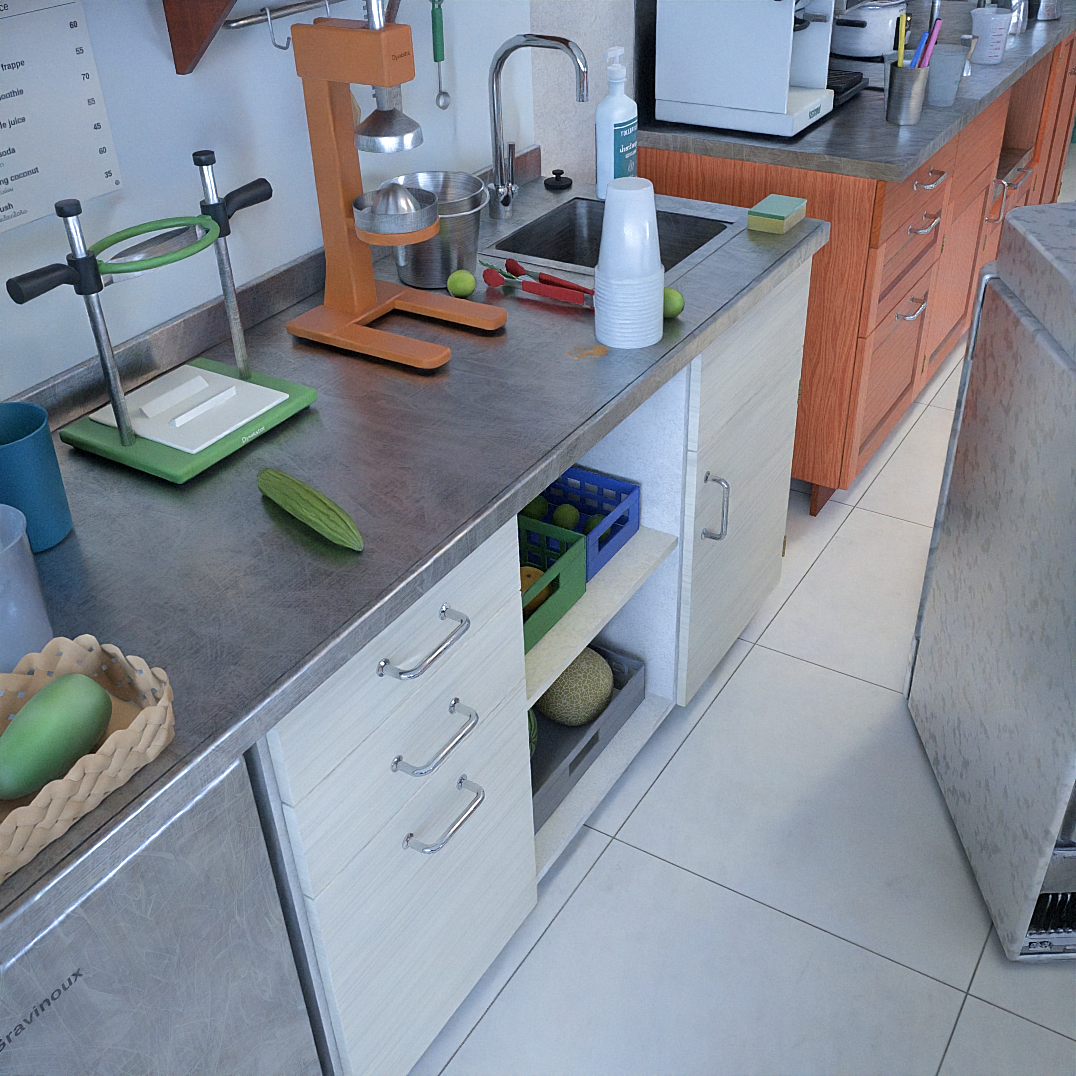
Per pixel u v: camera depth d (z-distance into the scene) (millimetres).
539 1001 1740
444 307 1685
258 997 1198
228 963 1137
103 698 963
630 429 1863
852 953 1790
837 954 1789
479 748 1468
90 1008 983
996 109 2973
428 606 1270
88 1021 986
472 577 1335
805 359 2602
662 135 2519
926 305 2717
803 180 2400
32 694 1009
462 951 1593
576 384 1516
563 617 1752
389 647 1226
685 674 2084
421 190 1600
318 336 1630
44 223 1383
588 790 1944
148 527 1268
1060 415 1487
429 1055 1673
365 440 1412
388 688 1247
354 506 1289
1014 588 1656
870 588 2555
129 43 1413
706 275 1810
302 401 1462
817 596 2538
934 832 1982
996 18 3142
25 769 910
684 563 1956
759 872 1925
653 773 2119
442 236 1744
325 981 1325
